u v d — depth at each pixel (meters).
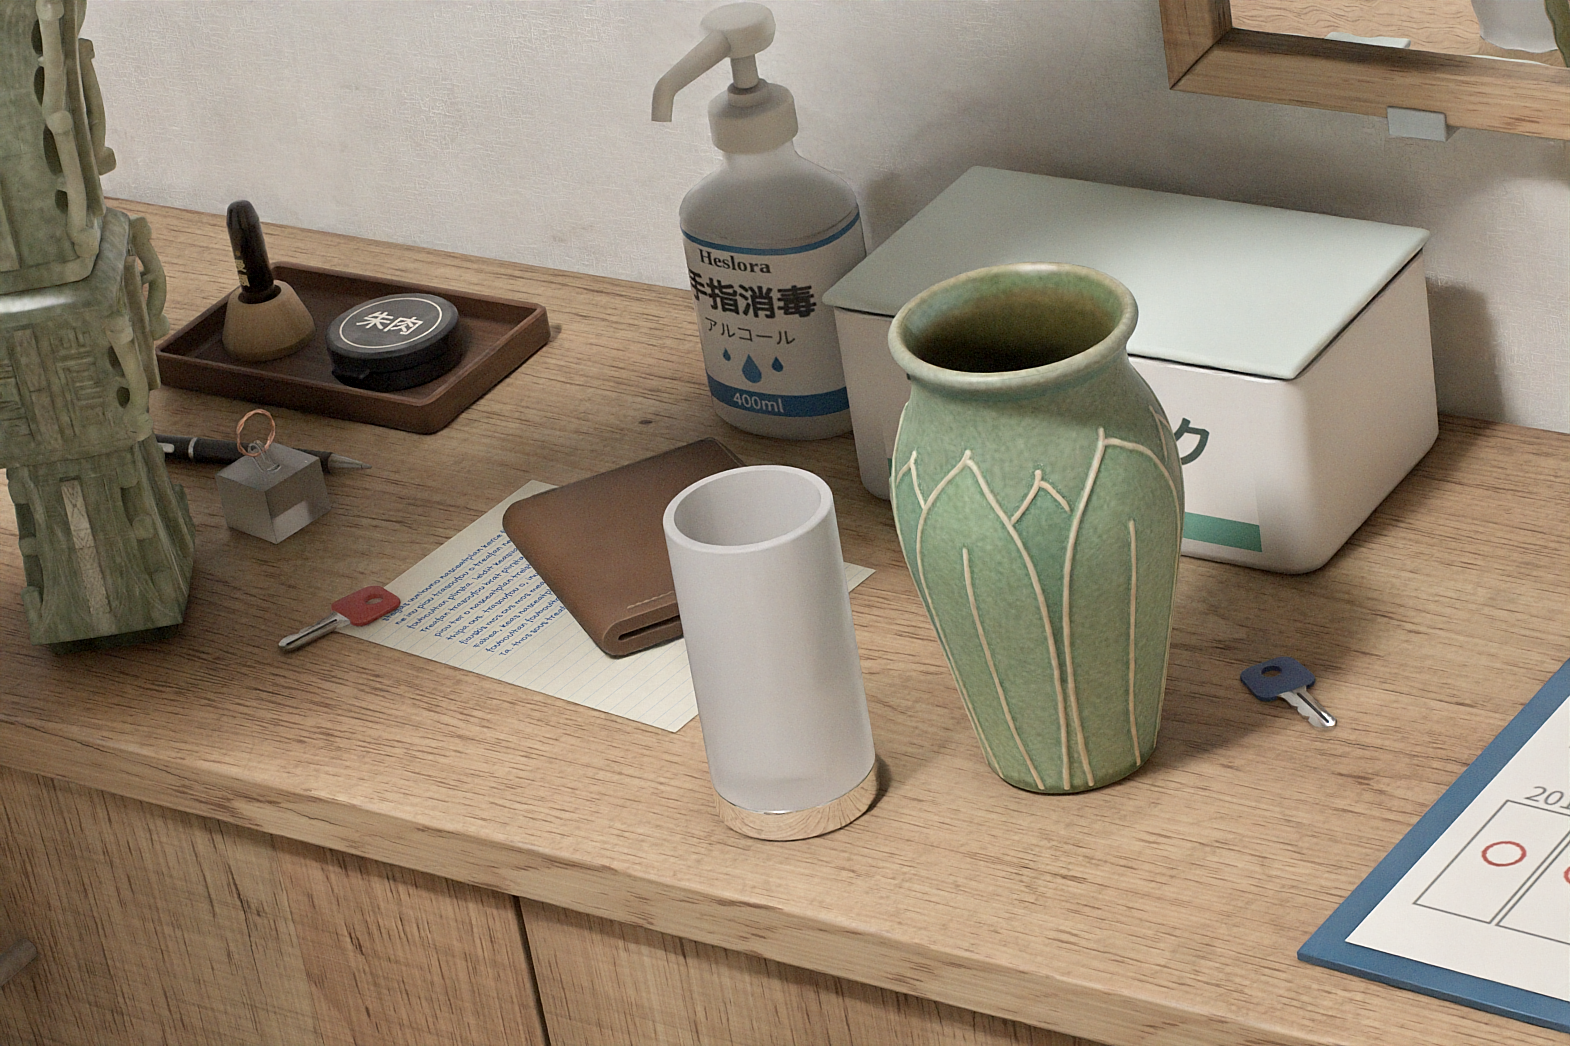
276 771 1.731
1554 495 1.766
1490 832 1.571
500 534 1.861
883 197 1.955
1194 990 1.527
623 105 2.010
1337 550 1.751
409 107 2.082
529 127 2.048
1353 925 1.538
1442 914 1.534
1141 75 1.847
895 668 1.729
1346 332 1.722
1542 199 1.772
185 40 2.140
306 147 2.132
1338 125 1.807
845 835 1.637
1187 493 1.745
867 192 1.959
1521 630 1.687
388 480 1.916
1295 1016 1.506
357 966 1.764
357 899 1.743
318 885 1.752
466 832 1.678
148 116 2.181
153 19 2.145
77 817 1.814
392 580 1.843
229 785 1.740
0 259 1.731
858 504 1.840
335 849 1.725
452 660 1.781
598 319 2.015
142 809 1.788
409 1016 1.762
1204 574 1.755
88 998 1.874
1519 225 1.784
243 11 2.109
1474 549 1.741
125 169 2.209
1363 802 1.607
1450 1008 1.497
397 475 1.919
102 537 1.802
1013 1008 1.566
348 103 2.102
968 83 1.898
